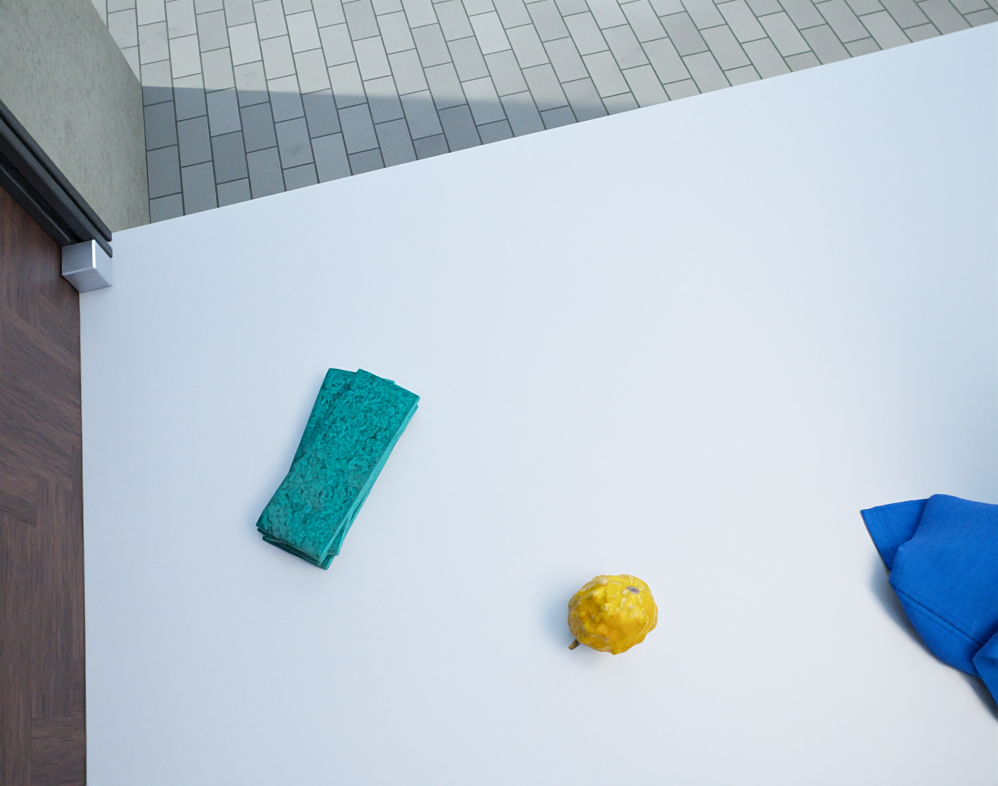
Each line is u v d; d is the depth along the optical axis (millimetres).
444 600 589
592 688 554
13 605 511
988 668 529
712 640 566
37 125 1412
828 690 546
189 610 595
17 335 608
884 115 805
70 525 612
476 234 756
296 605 593
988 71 827
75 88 1652
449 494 630
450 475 638
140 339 717
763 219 748
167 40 2257
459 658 569
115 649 584
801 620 570
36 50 1499
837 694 545
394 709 554
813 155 784
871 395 654
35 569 547
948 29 2115
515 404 666
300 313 722
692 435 644
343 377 658
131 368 702
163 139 2064
